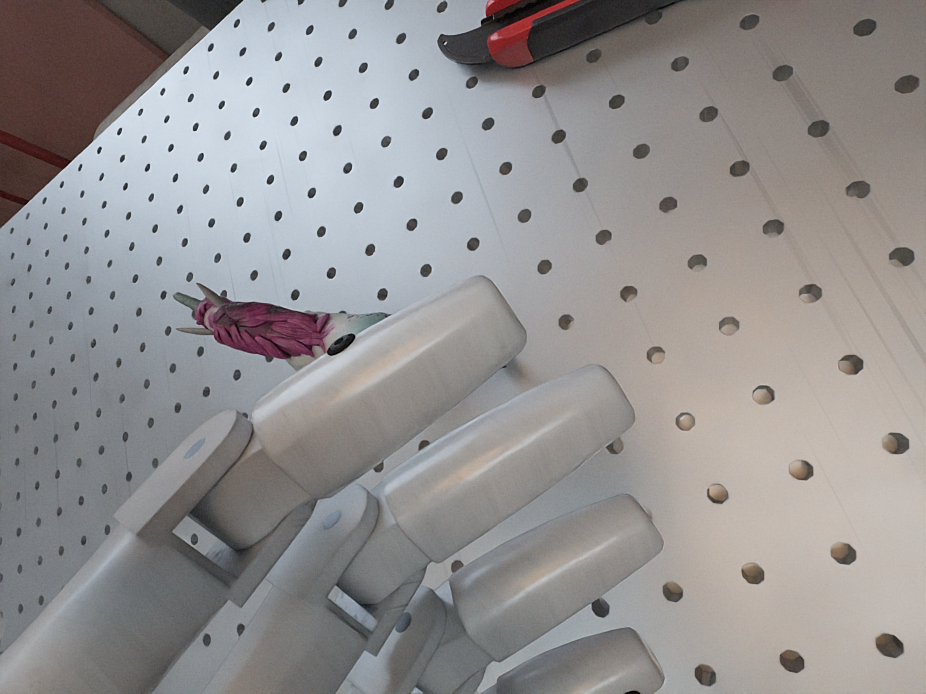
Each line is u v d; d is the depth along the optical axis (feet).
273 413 0.184
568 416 0.211
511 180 0.751
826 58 0.588
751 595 0.542
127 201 1.215
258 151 1.024
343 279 0.869
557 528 0.248
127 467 1.059
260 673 0.195
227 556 0.203
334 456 0.186
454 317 0.177
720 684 0.542
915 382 0.508
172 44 3.800
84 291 1.241
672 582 0.612
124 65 3.633
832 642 0.506
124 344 1.131
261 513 0.194
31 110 3.758
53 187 1.396
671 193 0.643
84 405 1.166
